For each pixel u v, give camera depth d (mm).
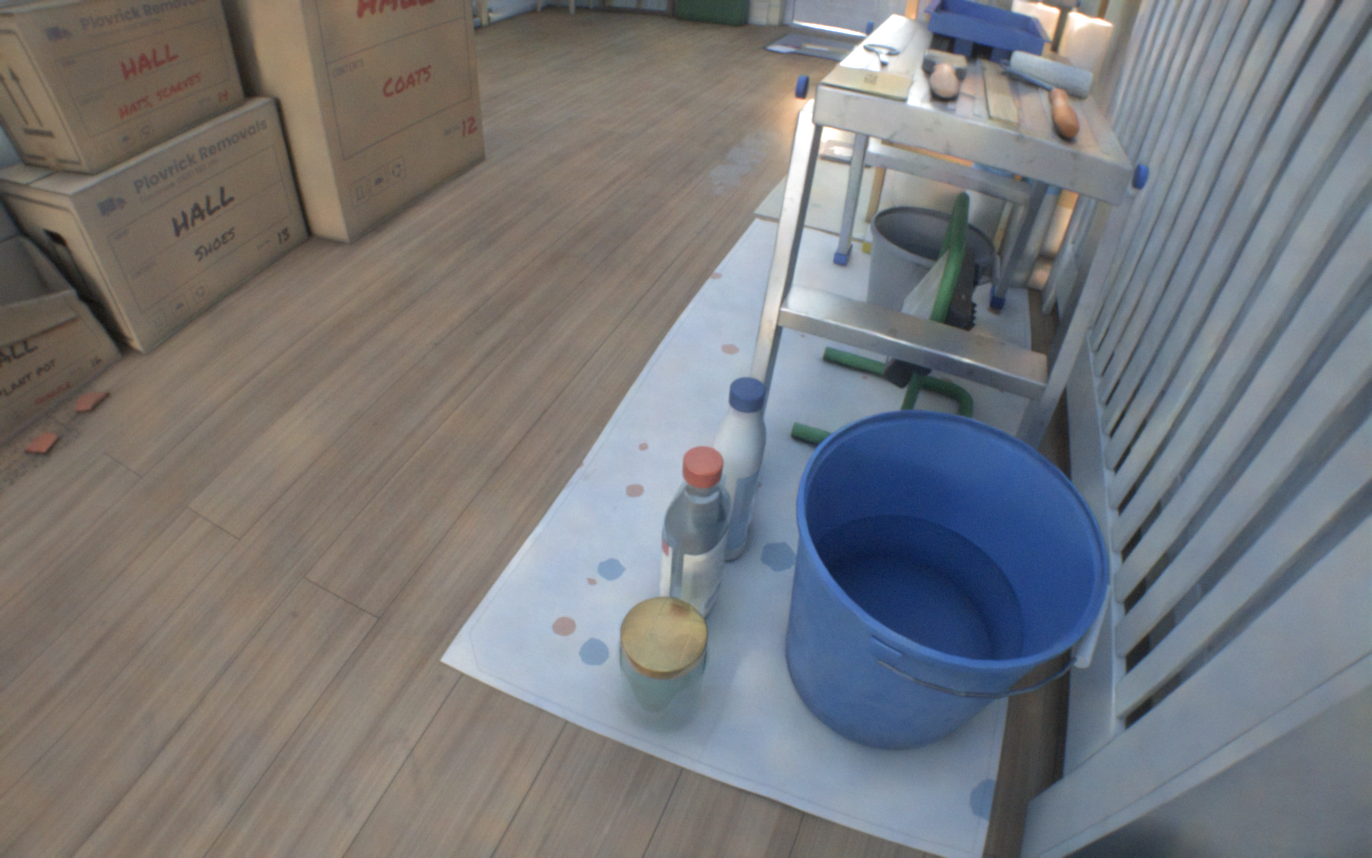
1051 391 678
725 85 2287
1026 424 721
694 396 1022
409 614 731
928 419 657
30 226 953
